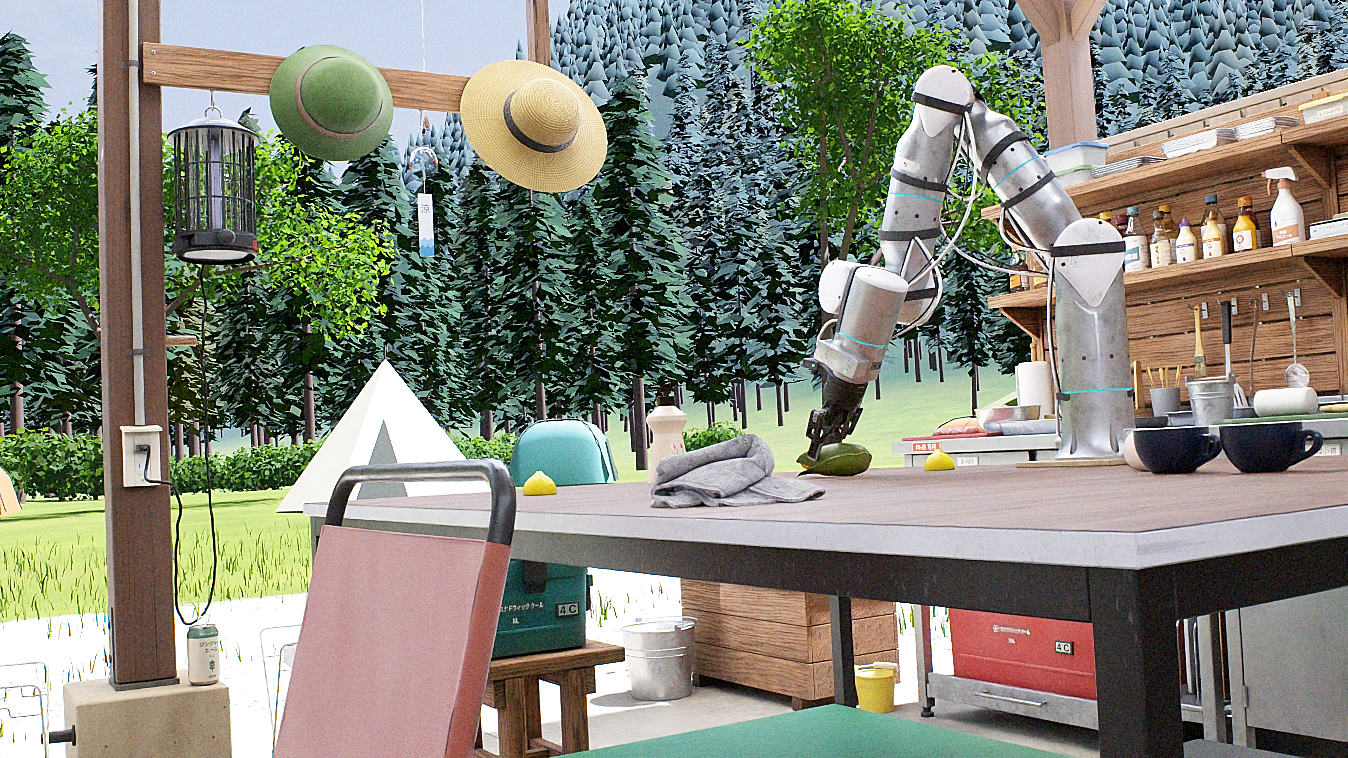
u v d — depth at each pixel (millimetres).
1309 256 3209
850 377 2219
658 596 7367
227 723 2536
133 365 2584
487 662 1054
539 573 2876
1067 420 2200
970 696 3619
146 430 2541
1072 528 804
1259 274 3491
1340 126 3063
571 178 3044
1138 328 3854
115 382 2564
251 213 2667
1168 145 3544
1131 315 3876
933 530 902
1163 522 808
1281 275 3431
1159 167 3535
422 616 1189
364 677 1303
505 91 3026
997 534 848
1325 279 3241
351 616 1376
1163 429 1579
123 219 2597
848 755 2468
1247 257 3298
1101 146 3858
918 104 2277
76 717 2397
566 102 2980
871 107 25397
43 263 26909
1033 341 4220
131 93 2608
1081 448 2162
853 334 2226
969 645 3673
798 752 2516
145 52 2625
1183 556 772
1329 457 1862
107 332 2567
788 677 4013
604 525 1332
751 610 4190
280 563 11312
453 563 1138
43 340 46815
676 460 1442
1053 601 819
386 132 2883
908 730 2652
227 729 2535
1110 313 2167
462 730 1038
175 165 2642
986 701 3563
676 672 4275
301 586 9155
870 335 2218
